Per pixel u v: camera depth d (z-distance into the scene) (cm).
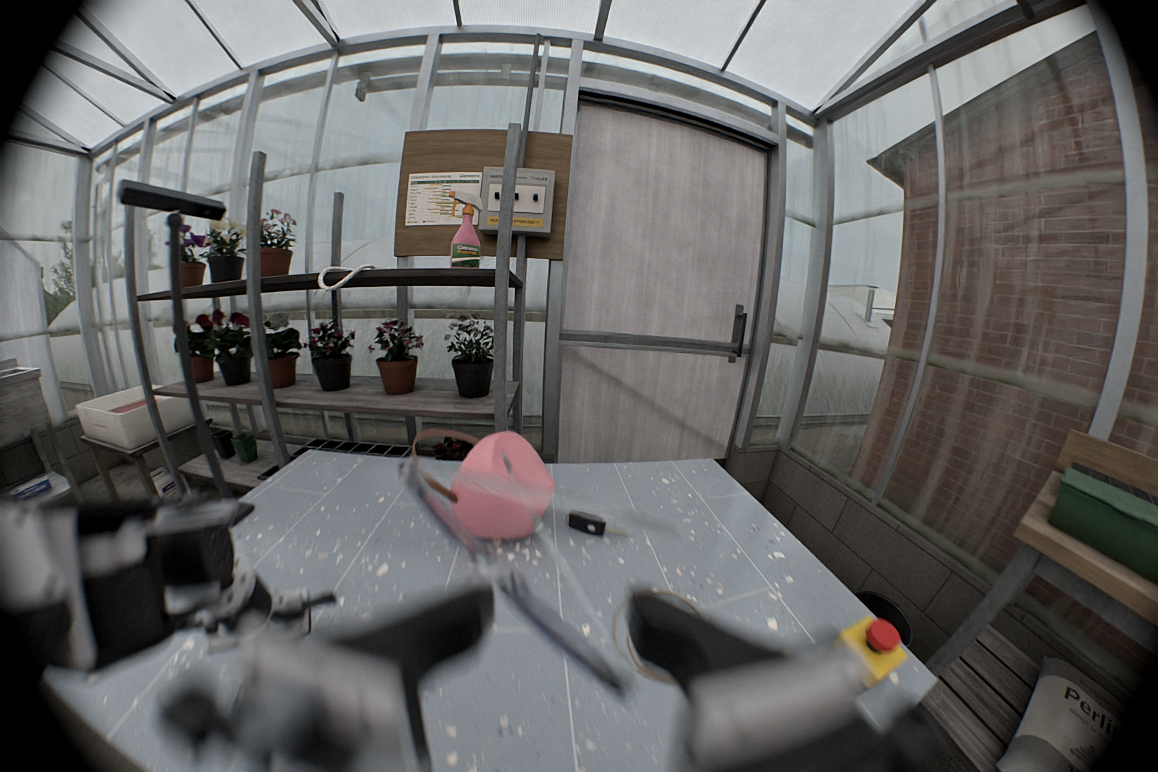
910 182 124.5
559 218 98.8
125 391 59.7
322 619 22.8
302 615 17.3
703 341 131.5
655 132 102.7
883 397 165.4
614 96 90.8
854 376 338.3
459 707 18.5
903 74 52.1
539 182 87.6
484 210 87.5
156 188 14.1
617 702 20.9
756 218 119.2
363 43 64.0
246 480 69.4
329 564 30.6
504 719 18.3
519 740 16.5
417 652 5.9
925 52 39.0
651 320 125.4
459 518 40.2
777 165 105.6
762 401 294.5
